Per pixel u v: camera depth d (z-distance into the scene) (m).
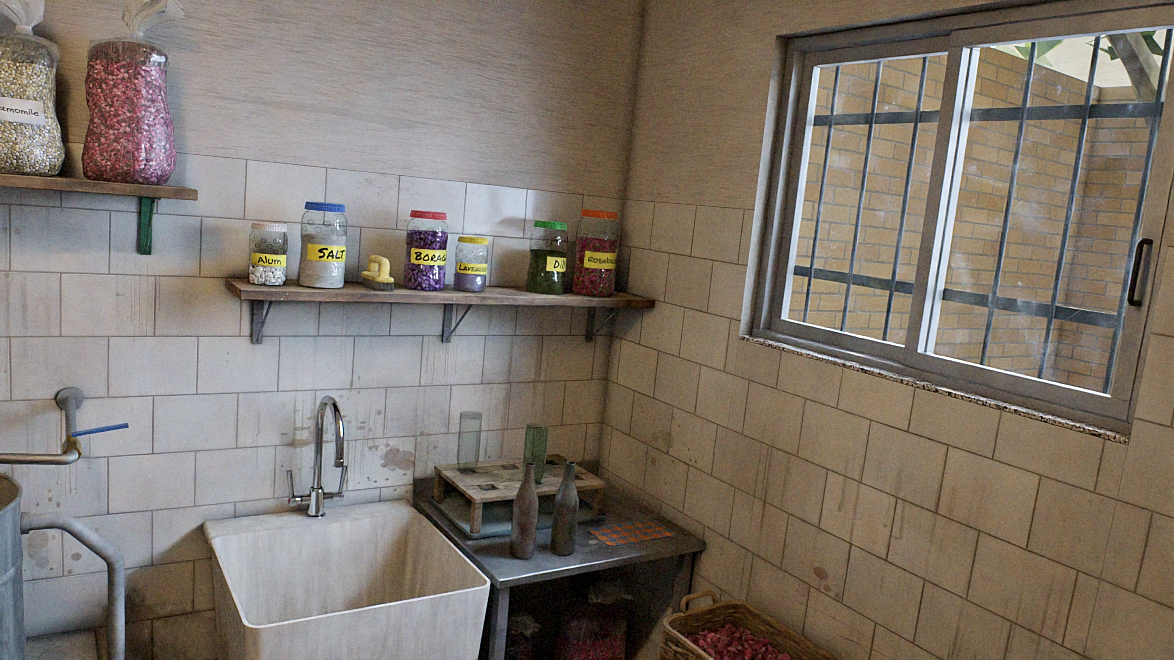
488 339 2.491
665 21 2.491
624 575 2.671
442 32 2.244
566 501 2.117
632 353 2.635
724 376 2.274
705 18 2.338
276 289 1.936
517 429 2.604
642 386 2.590
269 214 2.086
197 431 2.083
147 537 2.061
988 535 1.623
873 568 1.855
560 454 2.711
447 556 2.153
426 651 1.878
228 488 2.150
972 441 1.654
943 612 1.705
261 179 2.060
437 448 2.463
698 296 2.366
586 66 2.505
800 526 2.040
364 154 2.189
